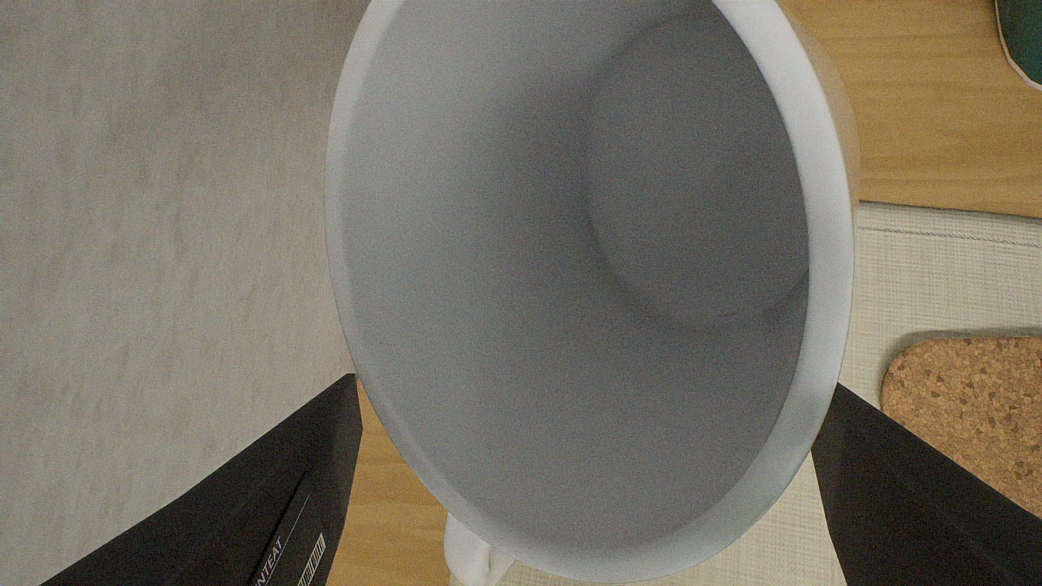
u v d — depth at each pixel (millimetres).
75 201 179
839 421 109
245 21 259
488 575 151
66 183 176
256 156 269
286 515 101
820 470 117
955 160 383
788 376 100
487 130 147
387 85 118
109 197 192
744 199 169
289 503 102
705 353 161
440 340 136
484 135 147
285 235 295
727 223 172
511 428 134
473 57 130
